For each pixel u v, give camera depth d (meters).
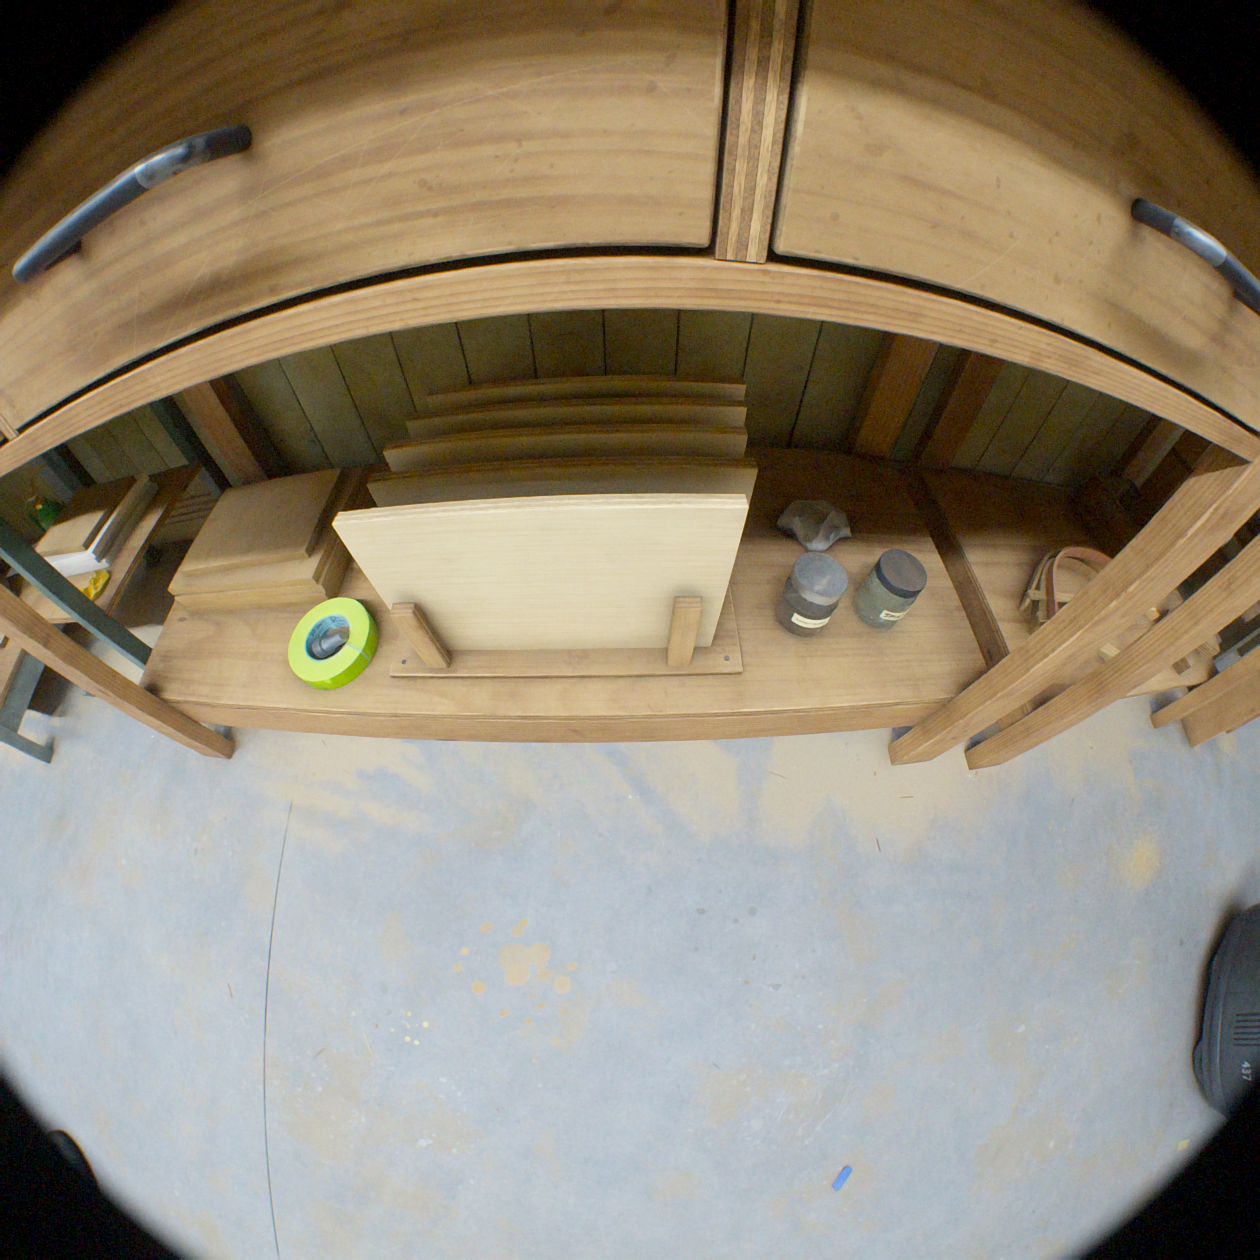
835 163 0.097
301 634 0.602
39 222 0.054
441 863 0.665
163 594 0.959
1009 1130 0.368
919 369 0.692
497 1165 0.407
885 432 0.819
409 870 0.655
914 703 0.593
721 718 0.594
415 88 0.075
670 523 0.419
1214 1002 0.329
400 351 0.750
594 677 0.600
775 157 0.100
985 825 0.675
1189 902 0.508
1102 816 0.652
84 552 0.556
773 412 0.903
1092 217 0.086
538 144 0.096
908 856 0.660
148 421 0.743
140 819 0.640
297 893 0.615
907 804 0.708
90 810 0.627
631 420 0.504
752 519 0.757
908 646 0.627
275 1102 0.409
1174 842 0.589
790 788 0.733
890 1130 0.415
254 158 0.078
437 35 0.062
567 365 0.811
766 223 0.119
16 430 0.124
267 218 0.097
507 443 0.462
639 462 0.434
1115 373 0.139
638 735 0.641
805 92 0.080
